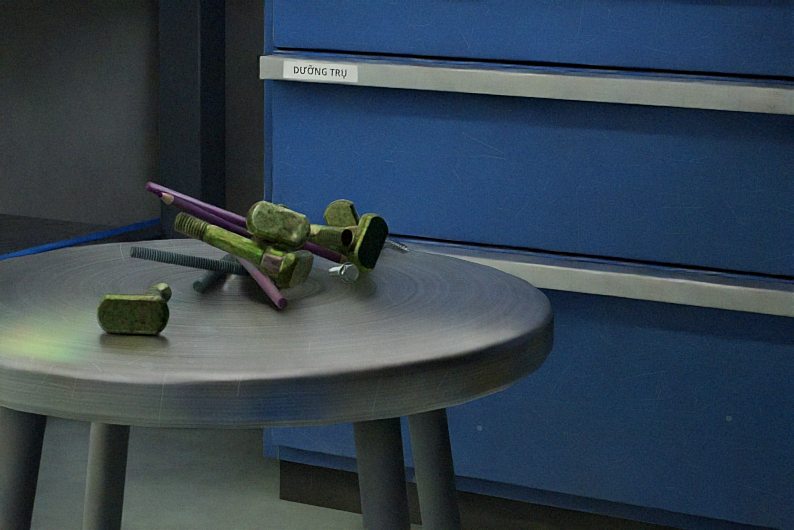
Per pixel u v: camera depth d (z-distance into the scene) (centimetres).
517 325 87.3
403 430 201.5
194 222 92.0
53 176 294.7
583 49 184.9
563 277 186.0
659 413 187.7
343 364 79.6
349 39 196.6
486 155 191.6
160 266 97.7
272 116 204.5
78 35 288.0
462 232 194.3
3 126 297.5
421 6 192.1
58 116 292.3
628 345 188.0
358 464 84.9
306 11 198.4
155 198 286.5
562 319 190.8
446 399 81.9
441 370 81.5
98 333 82.4
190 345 80.6
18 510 86.5
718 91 175.6
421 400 81.0
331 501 213.0
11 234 263.7
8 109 296.5
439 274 96.6
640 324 187.0
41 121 293.9
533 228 190.6
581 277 185.2
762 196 179.1
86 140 290.6
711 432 185.5
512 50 188.4
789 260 179.0
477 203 193.0
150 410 78.2
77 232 266.1
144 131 285.4
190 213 92.2
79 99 289.9
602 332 189.0
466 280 95.1
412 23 192.9
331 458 208.5
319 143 200.3
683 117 181.4
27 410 80.5
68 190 293.8
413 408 80.9
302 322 85.3
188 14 258.8
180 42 260.1
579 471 192.8
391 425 84.3
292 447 208.5
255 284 93.9
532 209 190.3
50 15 289.7
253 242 91.5
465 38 190.5
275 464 229.4
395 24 193.8
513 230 191.6
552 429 193.4
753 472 184.2
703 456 186.3
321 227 96.5
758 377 182.3
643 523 195.8
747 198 179.8
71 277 94.4
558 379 192.1
